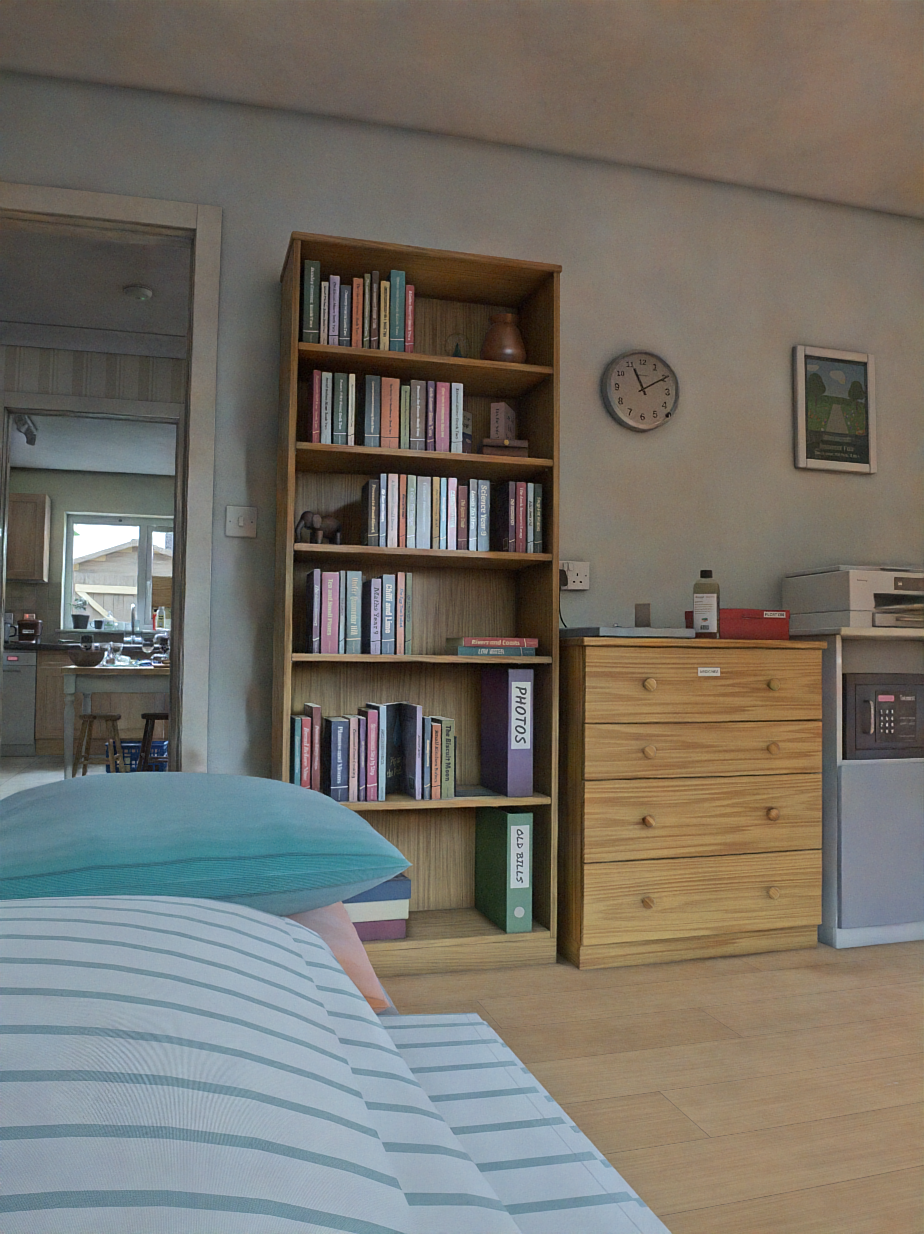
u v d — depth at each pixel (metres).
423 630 2.851
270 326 2.795
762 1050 2.006
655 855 2.594
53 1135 0.359
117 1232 0.302
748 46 2.498
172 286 4.215
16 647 7.655
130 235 2.739
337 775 2.492
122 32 2.457
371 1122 0.461
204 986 0.570
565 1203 0.523
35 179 2.629
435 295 2.876
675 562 3.125
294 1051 0.517
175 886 0.895
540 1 2.339
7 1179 0.327
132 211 2.685
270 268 2.802
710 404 3.188
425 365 2.620
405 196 2.926
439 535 2.611
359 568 2.806
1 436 4.683
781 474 3.252
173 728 4.852
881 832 2.765
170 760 4.855
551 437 2.683
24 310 4.499
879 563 3.348
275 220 2.812
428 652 2.852
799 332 3.299
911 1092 1.793
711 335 3.201
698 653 2.656
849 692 2.779
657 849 2.597
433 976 2.485
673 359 3.157
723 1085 1.837
